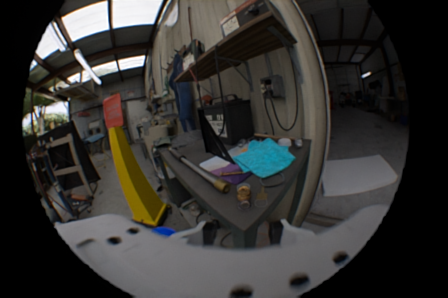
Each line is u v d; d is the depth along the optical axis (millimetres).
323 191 753
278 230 56
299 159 289
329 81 7000
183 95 1158
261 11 277
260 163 311
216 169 343
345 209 405
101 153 3524
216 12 722
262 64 588
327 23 2042
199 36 975
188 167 384
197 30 976
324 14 1659
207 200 216
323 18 1890
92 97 3121
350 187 533
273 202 176
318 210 609
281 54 483
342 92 5297
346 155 1109
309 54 371
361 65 3791
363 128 1519
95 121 3491
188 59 739
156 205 869
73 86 1477
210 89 1016
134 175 772
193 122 1214
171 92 1837
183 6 1099
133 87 4993
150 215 727
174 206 1121
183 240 50
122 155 716
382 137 693
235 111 537
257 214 155
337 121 2805
